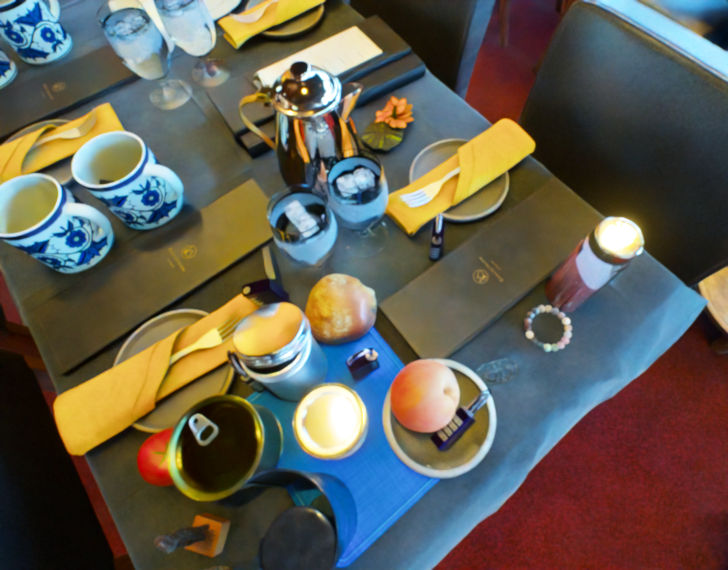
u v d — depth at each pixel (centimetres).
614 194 73.3
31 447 61.6
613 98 65.0
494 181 68.3
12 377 68.2
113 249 64.4
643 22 59.1
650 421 124.3
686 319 63.9
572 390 55.1
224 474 43.8
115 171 64.4
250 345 45.2
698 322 137.5
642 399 127.0
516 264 61.7
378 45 77.7
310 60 76.0
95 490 116.7
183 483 43.6
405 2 90.1
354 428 47.4
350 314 53.6
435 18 85.1
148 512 49.2
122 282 60.6
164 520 48.8
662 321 59.9
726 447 121.2
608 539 111.5
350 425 48.3
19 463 58.0
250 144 69.7
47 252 56.6
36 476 59.0
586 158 74.1
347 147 58.2
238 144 73.3
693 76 56.1
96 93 77.3
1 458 56.2
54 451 65.1
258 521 48.7
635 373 60.0
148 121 75.7
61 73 79.3
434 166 69.7
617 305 60.2
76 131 70.4
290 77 50.6
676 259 70.7
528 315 58.8
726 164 57.5
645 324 59.1
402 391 45.4
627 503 115.1
